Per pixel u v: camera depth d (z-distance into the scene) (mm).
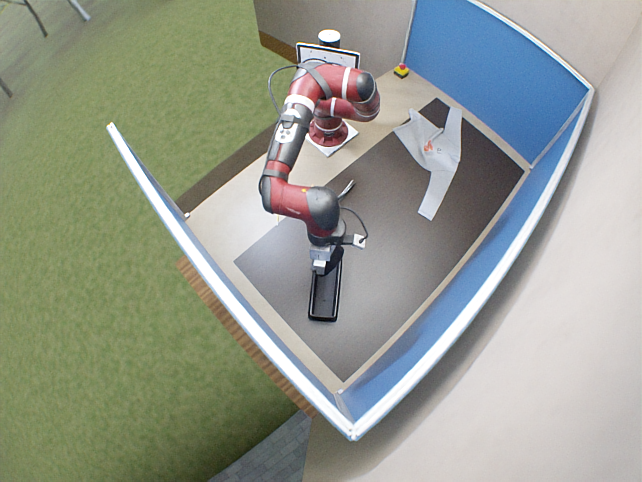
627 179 376
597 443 134
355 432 517
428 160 1533
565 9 883
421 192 1499
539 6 1004
